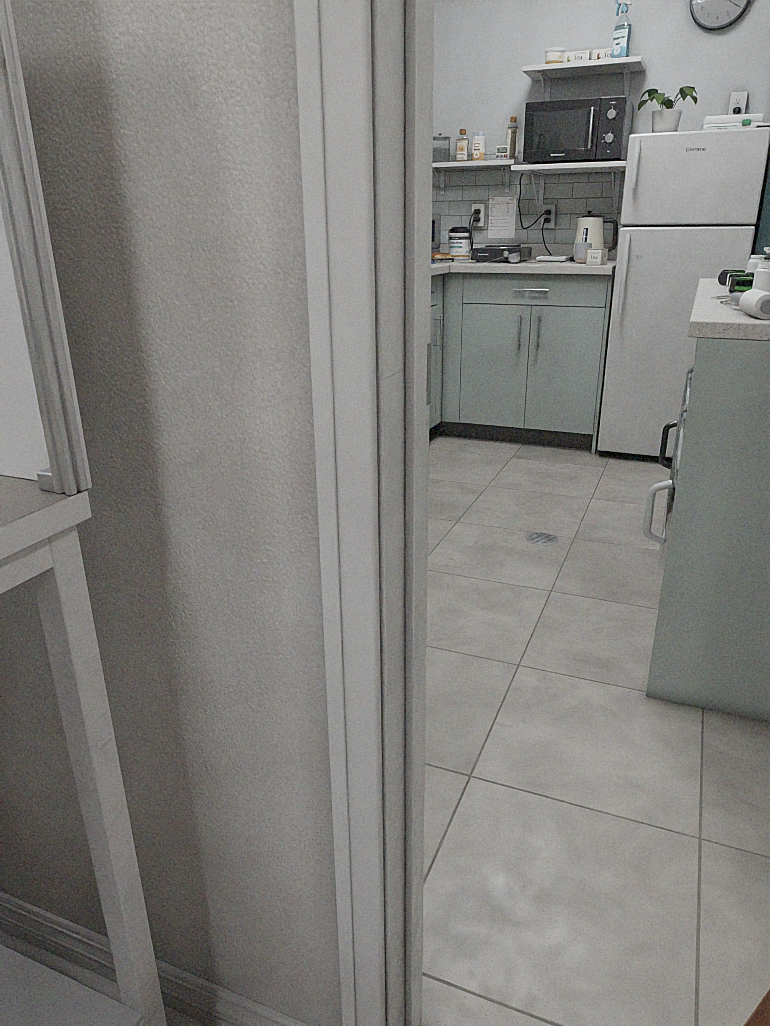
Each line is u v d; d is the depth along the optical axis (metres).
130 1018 0.865
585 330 3.534
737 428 1.528
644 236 3.234
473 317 3.720
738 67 3.418
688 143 3.052
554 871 1.333
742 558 1.616
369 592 0.684
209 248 0.638
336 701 0.743
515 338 3.676
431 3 0.606
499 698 1.819
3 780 1.073
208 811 0.913
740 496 1.572
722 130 2.993
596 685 1.866
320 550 0.685
